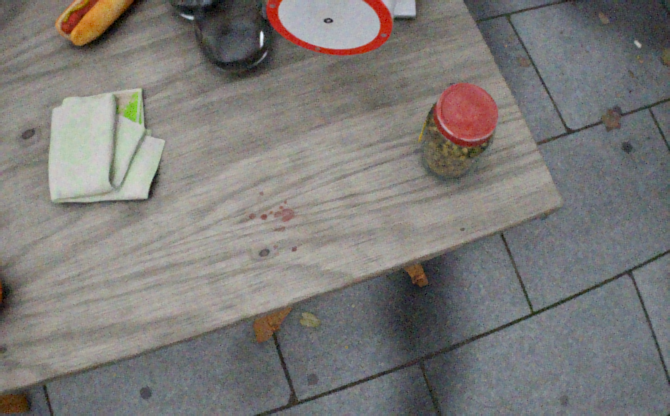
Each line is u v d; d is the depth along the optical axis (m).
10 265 0.618
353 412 1.291
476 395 1.300
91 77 0.689
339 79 0.685
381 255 0.622
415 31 0.706
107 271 0.617
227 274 0.616
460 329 1.347
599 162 1.472
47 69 0.695
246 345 1.337
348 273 0.616
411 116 0.670
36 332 0.595
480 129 0.546
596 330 1.340
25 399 1.277
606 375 1.306
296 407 1.295
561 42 1.585
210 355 1.329
